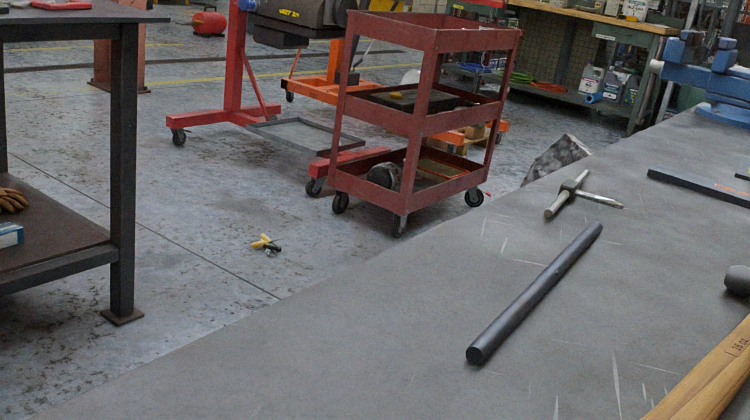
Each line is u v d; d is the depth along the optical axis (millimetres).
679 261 610
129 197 1816
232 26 3496
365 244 2708
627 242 635
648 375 419
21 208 1920
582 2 5983
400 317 438
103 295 2056
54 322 1885
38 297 1988
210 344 377
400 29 2520
